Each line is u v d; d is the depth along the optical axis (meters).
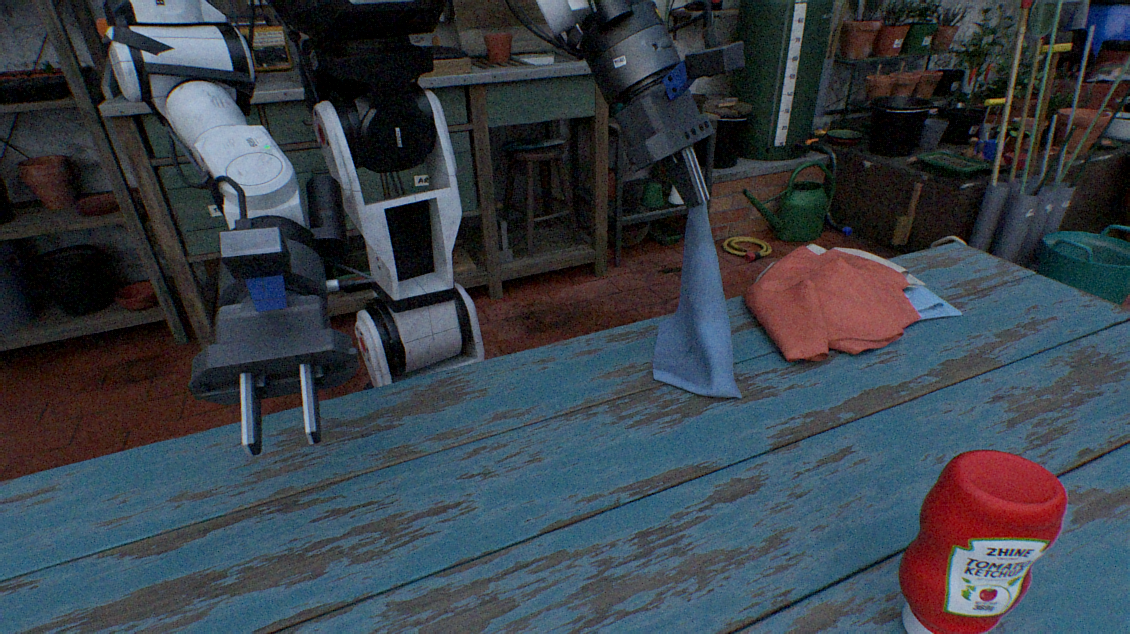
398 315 0.960
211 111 0.640
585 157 2.965
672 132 0.600
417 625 0.447
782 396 0.675
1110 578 0.469
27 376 2.059
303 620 0.455
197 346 2.204
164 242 1.887
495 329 2.264
